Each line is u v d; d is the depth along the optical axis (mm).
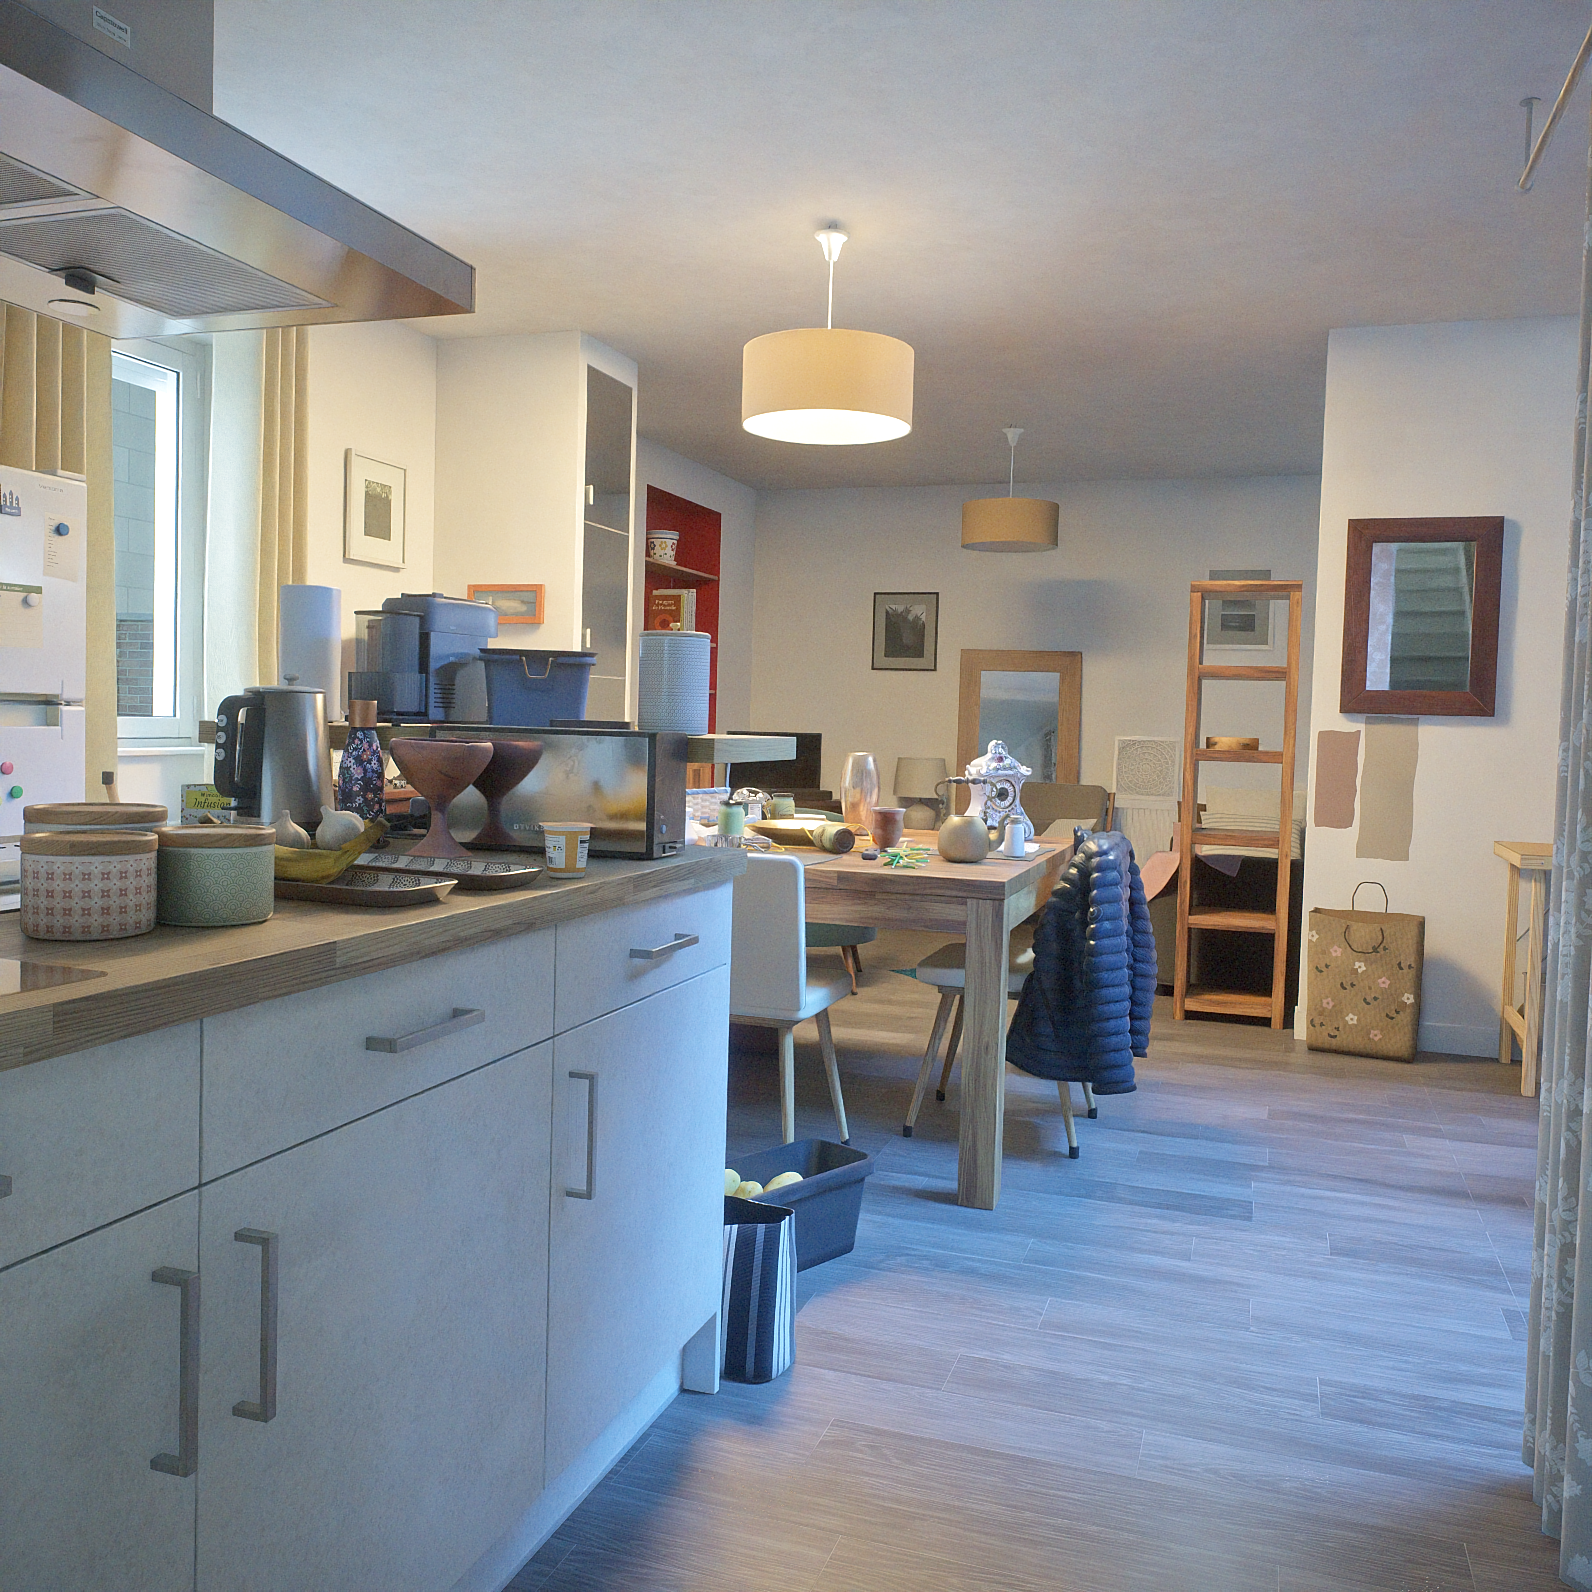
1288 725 5215
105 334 2013
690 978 2139
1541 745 4827
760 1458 2106
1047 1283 2799
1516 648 4843
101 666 3725
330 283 1739
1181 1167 3566
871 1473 2073
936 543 8544
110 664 3725
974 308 4882
